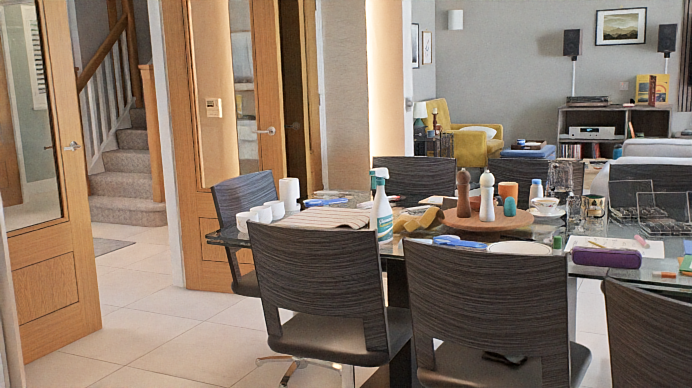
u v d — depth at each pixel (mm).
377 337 2207
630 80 7390
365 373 3101
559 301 1787
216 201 2902
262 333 3600
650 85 7176
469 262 1828
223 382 3066
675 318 1411
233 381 3072
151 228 6019
